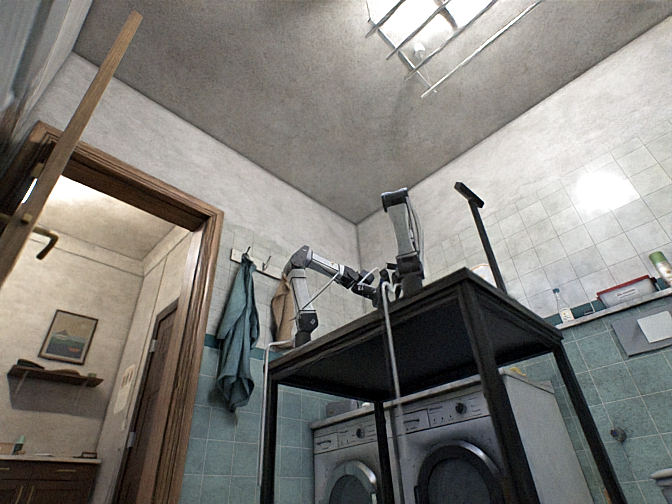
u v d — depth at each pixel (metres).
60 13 0.778
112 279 4.414
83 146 2.075
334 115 2.797
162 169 2.418
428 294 1.015
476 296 0.956
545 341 1.269
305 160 3.126
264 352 2.341
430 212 3.181
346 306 3.133
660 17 2.364
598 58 2.558
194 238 2.543
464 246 2.798
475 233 2.772
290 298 2.586
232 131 2.859
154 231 4.207
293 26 2.284
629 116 2.305
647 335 1.691
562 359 1.280
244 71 2.490
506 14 2.298
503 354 1.430
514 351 1.403
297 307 1.482
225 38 2.317
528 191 2.602
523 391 1.698
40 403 3.463
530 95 2.756
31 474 2.978
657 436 1.560
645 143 2.176
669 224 1.948
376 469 1.918
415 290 1.051
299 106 2.721
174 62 2.417
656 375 1.634
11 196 1.718
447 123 2.912
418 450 1.797
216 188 2.683
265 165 3.145
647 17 2.360
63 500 3.043
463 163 3.123
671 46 2.284
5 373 3.384
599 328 1.849
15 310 3.636
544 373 2.102
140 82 2.510
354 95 2.676
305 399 2.405
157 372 3.245
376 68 2.525
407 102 2.745
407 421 1.852
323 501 2.028
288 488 2.056
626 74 2.418
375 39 2.373
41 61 0.850
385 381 1.622
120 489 2.874
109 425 3.592
